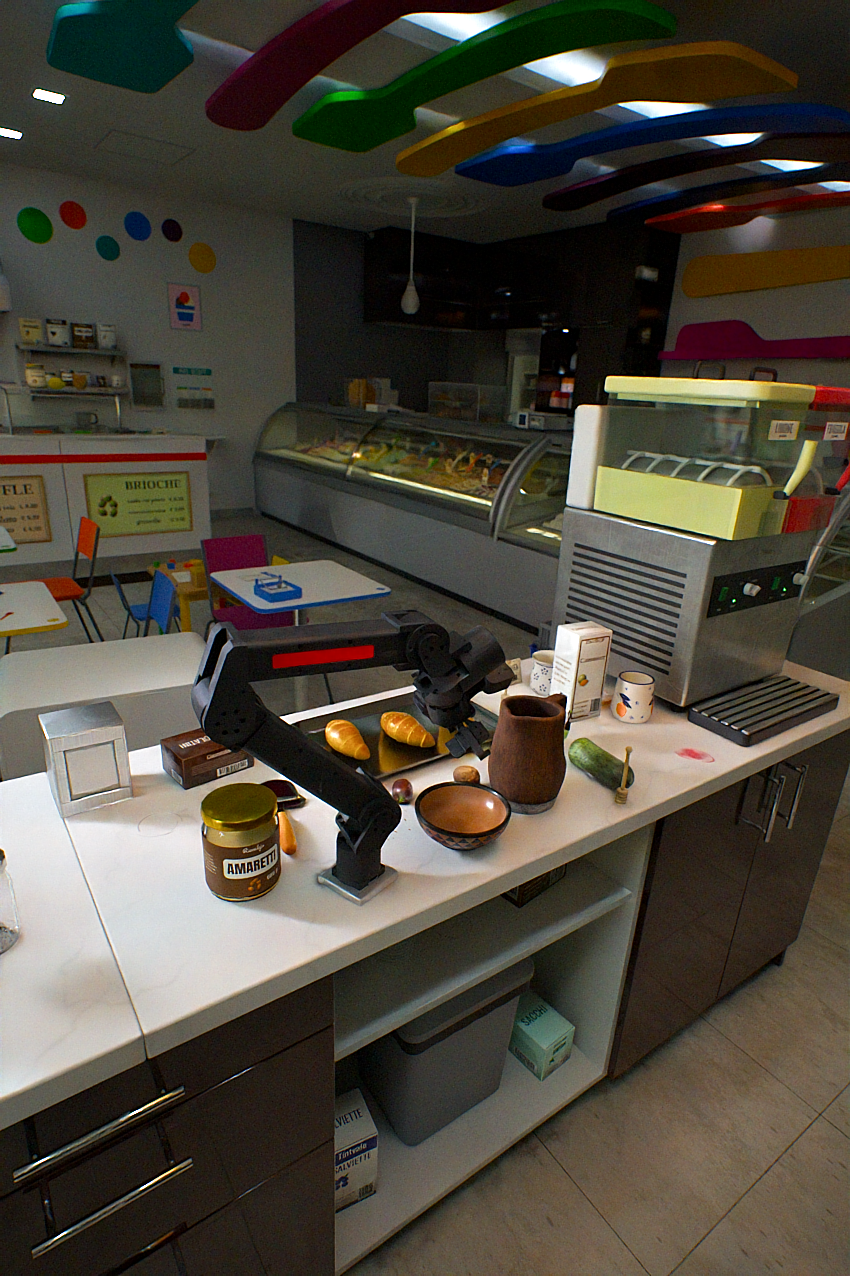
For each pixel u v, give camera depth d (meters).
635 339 7.191
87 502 5.037
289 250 7.536
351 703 1.529
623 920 1.467
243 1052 0.898
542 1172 1.510
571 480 1.665
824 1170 1.548
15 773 1.555
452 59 3.309
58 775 1.063
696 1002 1.748
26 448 4.725
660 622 1.528
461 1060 1.403
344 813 0.911
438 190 6.025
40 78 4.184
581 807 1.194
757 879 1.718
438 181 5.779
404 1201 1.335
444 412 5.881
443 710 0.947
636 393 1.482
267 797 0.944
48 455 4.809
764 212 5.720
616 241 6.749
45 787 1.165
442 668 0.885
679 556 1.460
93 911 0.907
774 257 6.086
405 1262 1.345
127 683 1.667
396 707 1.512
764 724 1.455
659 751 1.396
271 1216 1.040
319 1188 1.087
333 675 3.974
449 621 4.977
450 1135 1.456
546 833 1.119
